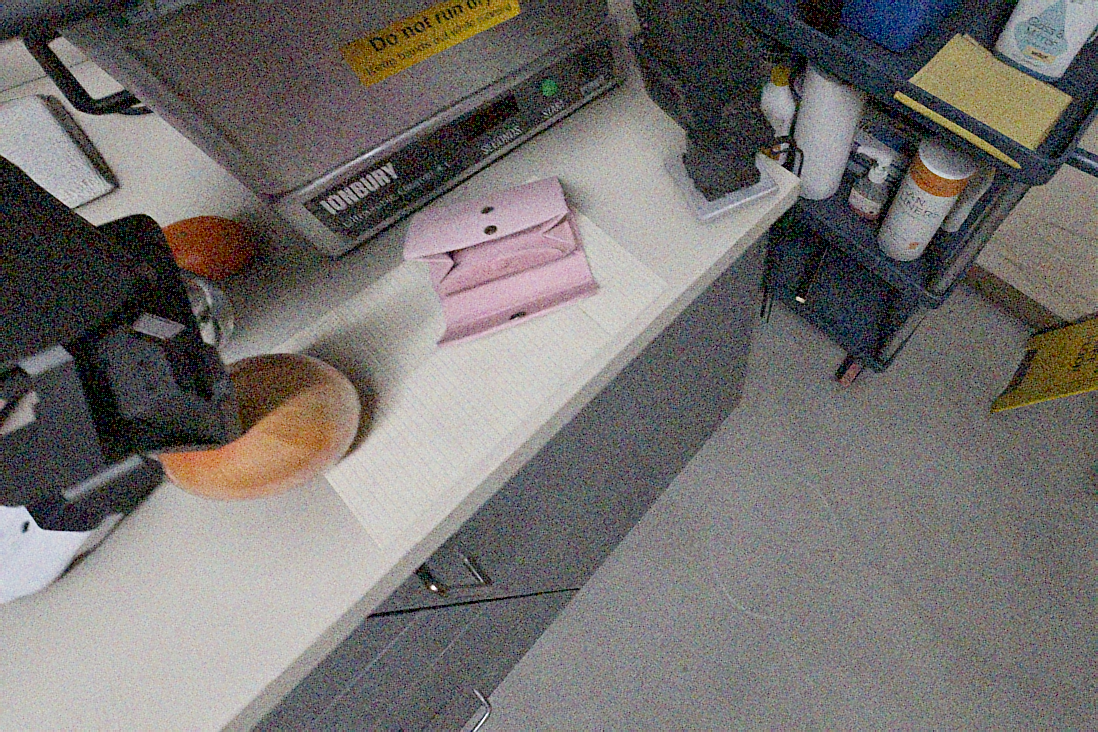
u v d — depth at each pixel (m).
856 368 1.215
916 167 0.773
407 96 0.357
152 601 0.278
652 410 0.628
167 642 0.270
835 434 1.238
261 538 0.298
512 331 0.377
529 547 0.559
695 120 0.334
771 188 0.459
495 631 0.648
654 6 0.281
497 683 0.844
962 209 0.926
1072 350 1.196
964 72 0.681
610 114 0.504
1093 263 1.183
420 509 0.312
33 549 0.261
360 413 0.338
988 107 0.647
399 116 0.361
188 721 0.255
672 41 0.292
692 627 1.013
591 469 0.572
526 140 0.477
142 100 0.265
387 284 0.388
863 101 0.814
